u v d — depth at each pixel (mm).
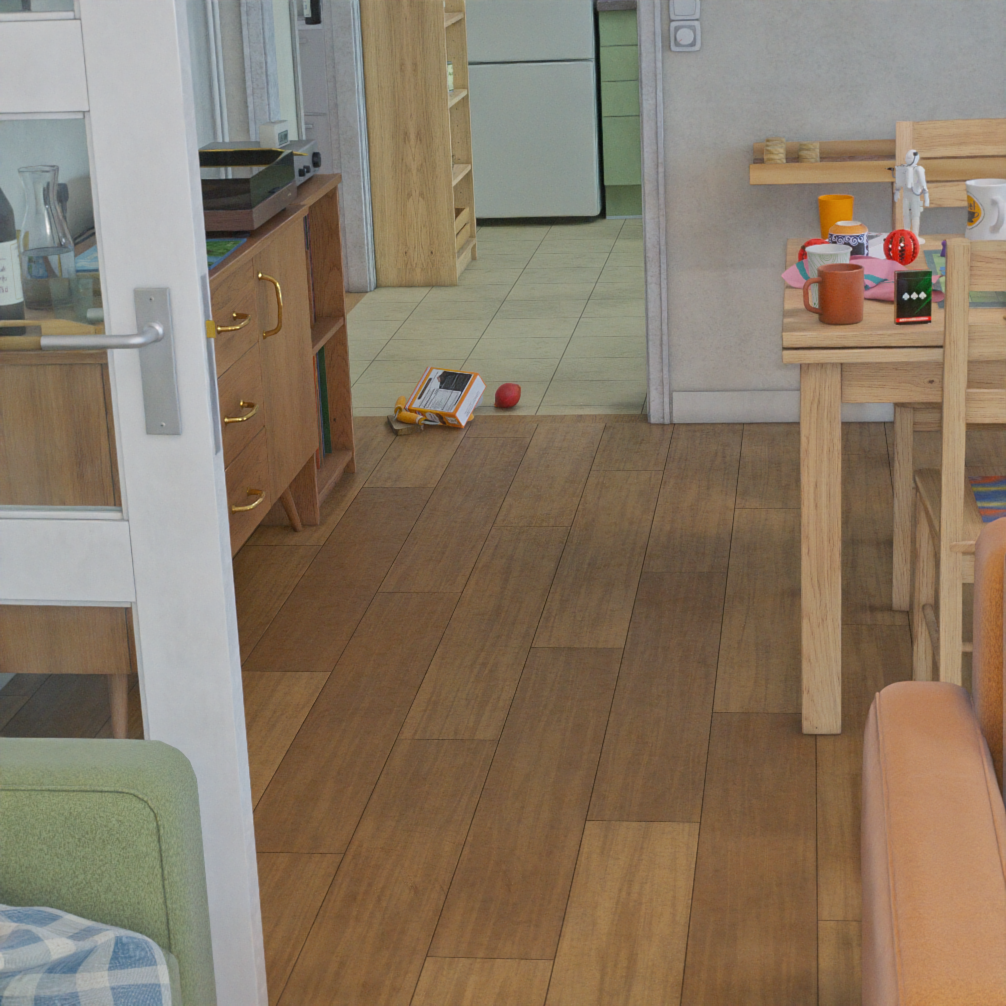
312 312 5529
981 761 2419
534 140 9201
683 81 5873
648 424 6137
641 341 7135
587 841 3620
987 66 5760
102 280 2542
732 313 6035
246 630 4667
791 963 3203
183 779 2516
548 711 4163
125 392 2570
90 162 2503
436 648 4513
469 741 4042
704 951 3249
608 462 5786
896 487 4539
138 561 2629
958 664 3620
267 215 4813
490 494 5552
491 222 9459
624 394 6475
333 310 5673
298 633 4635
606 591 4805
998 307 3861
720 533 5164
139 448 2587
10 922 2435
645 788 3810
